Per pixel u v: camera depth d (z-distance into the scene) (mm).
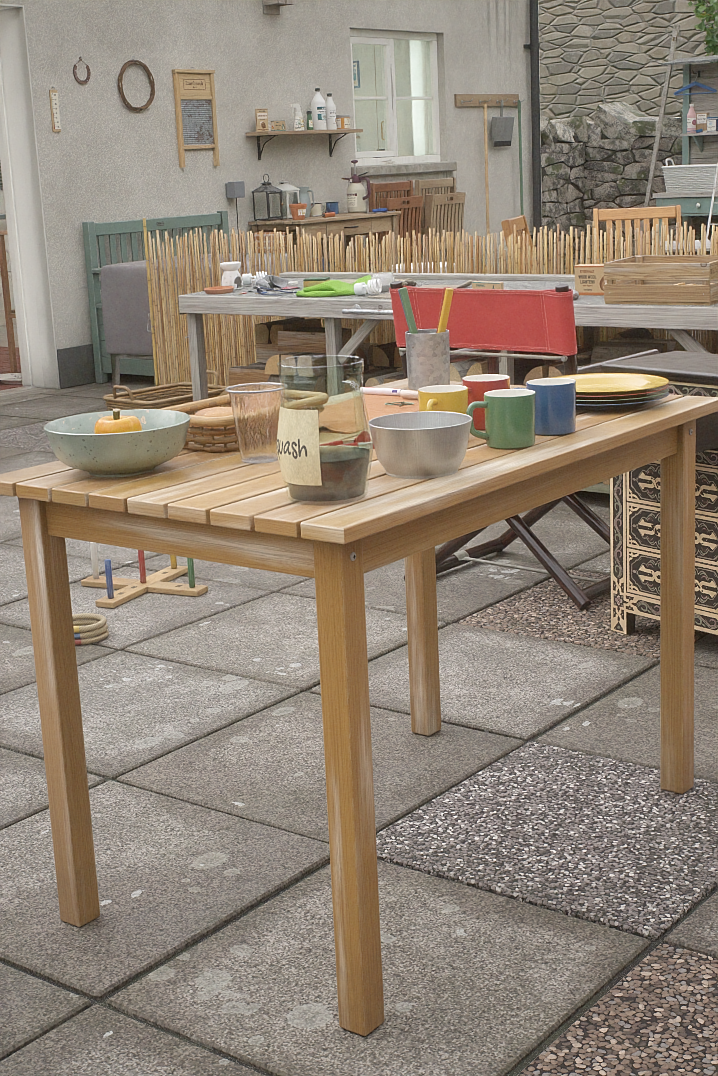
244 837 2805
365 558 2050
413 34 10974
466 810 2876
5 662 3874
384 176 10791
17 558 4904
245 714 3432
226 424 2430
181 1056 2126
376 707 3461
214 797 2994
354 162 10261
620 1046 2103
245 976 2331
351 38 10432
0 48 8343
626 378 2800
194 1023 2210
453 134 11390
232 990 2293
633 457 2621
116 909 2557
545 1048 2125
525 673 3613
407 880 2614
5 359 10140
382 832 2799
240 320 6962
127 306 7539
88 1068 2109
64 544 2381
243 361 7006
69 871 2481
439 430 2161
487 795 2938
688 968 2292
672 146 12479
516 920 2461
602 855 2668
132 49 8812
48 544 2356
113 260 8791
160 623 4143
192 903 2565
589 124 12855
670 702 2872
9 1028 2218
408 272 6395
